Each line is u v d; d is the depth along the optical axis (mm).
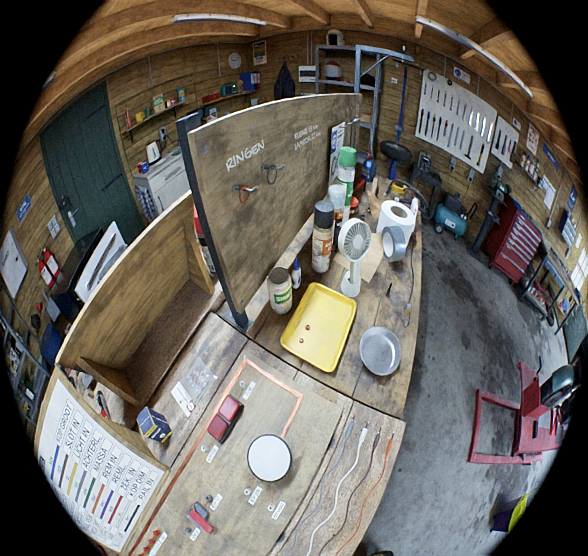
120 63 689
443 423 957
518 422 609
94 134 866
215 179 282
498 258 1601
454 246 2085
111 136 1086
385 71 1598
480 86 888
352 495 272
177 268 503
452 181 1933
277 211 496
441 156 1851
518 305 1420
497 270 1821
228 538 195
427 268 1849
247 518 233
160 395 391
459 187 1905
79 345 189
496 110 887
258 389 408
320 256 625
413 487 739
